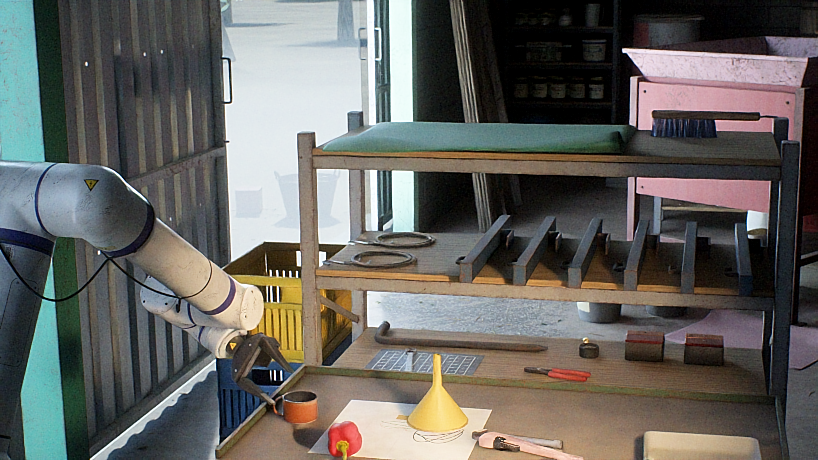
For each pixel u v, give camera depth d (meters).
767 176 2.926
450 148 3.021
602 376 3.294
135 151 4.872
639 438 2.754
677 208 8.411
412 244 3.487
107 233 2.216
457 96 9.498
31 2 3.520
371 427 2.840
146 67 4.939
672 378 3.271
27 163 2.258
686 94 6.558
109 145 4.658
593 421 2.860
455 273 3.185
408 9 7.943
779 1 11.659
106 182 2.189
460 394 3.052
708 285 3.034
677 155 2.989
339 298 4.142
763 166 2.924
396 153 3.130
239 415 4.243
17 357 2.188
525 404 2.976
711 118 3.251
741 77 6.333
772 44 7.631
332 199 9.173
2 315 2.175
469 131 3.438
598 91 10.712
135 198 2.258
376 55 8.332
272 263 4.453
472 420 2.875
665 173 2.981
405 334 3.692
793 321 6.284
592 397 3.019
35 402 3.789
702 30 11.881
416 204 8.279
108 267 4.731
